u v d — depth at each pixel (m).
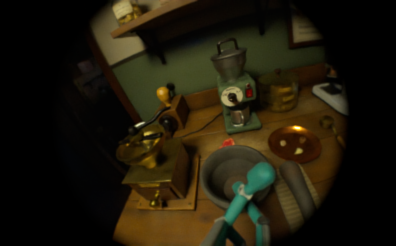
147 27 0.463
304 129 0.387
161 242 0.262
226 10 0.506
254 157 0.286
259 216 0.142
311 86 0.593
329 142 0.332
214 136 0.517
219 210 0.293
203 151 0.469
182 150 0.376
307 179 0.270
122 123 2.144
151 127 0.353
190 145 0.516
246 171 0.315
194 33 0.566
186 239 0.258
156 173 0.294
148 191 0.309
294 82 0.440
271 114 0.521
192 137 0.554
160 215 0.320
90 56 2.019
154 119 0.300
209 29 0.553
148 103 0.791
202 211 0.302
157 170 0.301
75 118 1.184
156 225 0.300
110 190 1.560
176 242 0.257
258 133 0.459
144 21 0.377
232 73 0.416
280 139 0.403
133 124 2.137
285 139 0.396
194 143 0.519
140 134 0.286
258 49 0.582
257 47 0.577
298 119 0.449
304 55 0.570
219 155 0.317
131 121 2.104
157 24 0.478
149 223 0.308
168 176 0.277
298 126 0.424
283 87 0.450
